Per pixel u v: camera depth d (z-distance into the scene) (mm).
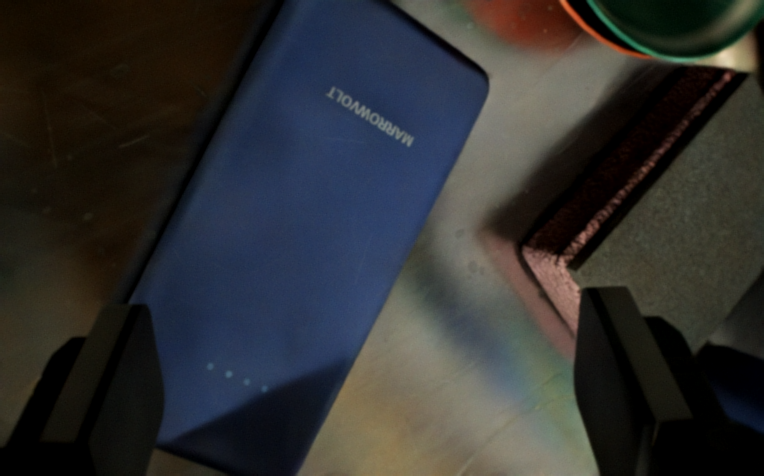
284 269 247
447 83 259
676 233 295
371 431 291
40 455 106
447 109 261
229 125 235
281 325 250
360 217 255
